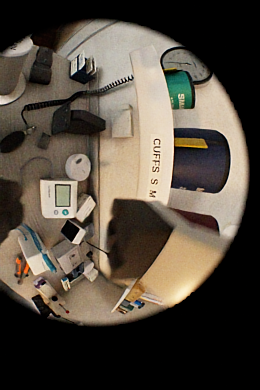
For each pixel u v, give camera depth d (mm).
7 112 193
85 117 250
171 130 91
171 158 97
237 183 112
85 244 517
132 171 352
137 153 331
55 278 350
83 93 364
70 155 392
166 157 101
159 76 81
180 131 112
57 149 345
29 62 181
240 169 103
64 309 249
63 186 305
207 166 83
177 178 119
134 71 100
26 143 258
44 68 211
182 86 92
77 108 383
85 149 450
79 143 419
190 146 90
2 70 85
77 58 263
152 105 99
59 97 311
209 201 182
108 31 248
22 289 199
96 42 323
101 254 537
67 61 286
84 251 516
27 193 275
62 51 564
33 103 231
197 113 176
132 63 97
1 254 184
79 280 504
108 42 281
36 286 234
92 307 302
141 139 118
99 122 295
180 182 120
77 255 366
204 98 146
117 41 251
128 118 297
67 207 317
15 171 242
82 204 401
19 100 210
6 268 182
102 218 484
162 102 90
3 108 181
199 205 205
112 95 352
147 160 117
